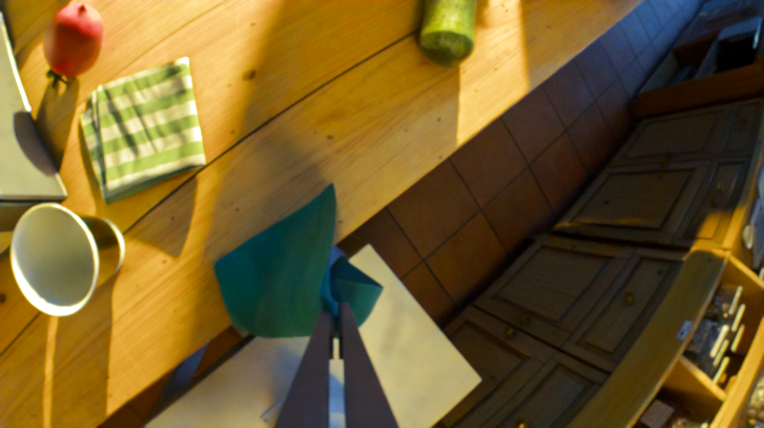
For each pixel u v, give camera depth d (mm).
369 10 322
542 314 977
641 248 885
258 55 294
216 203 287
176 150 269
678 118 1339
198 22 277
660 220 944
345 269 300
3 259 214
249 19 290
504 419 734
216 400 405
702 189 878
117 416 1001
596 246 1055
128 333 262
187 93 270
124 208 263
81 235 241
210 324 285
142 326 267
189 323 279
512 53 369
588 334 791
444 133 345
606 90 1642
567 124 1546
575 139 1562
